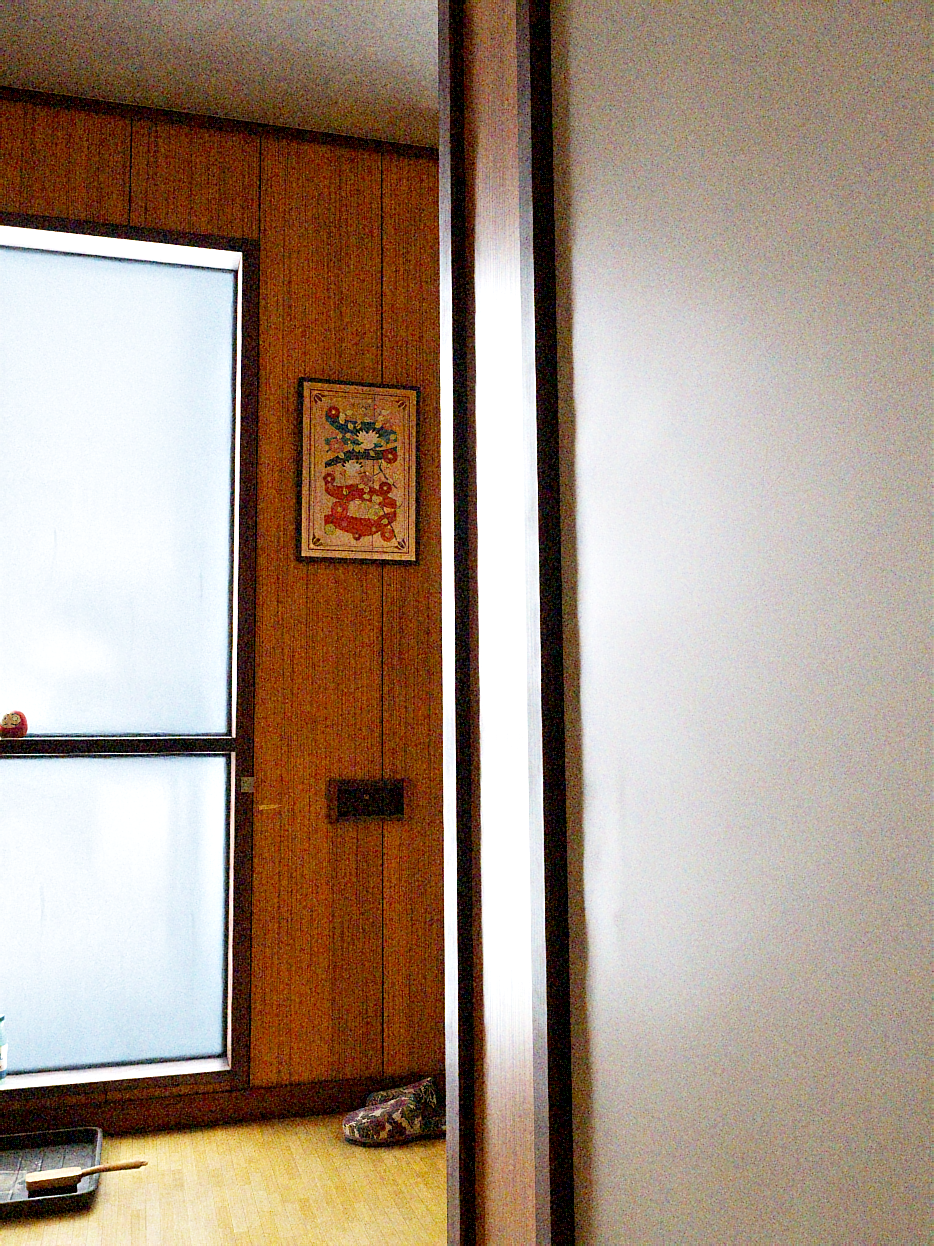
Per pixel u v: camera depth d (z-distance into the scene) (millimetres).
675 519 611
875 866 439
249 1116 2615
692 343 597
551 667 771
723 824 553
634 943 649
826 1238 464
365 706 2815
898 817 426
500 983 880
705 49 590
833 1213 460
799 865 489
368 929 2754
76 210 2756
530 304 809
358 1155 2391
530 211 814
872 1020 439
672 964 602
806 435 492
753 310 537
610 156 709
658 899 620
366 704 2817
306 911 2717
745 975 530
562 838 759
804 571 491
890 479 436
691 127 604
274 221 2894
